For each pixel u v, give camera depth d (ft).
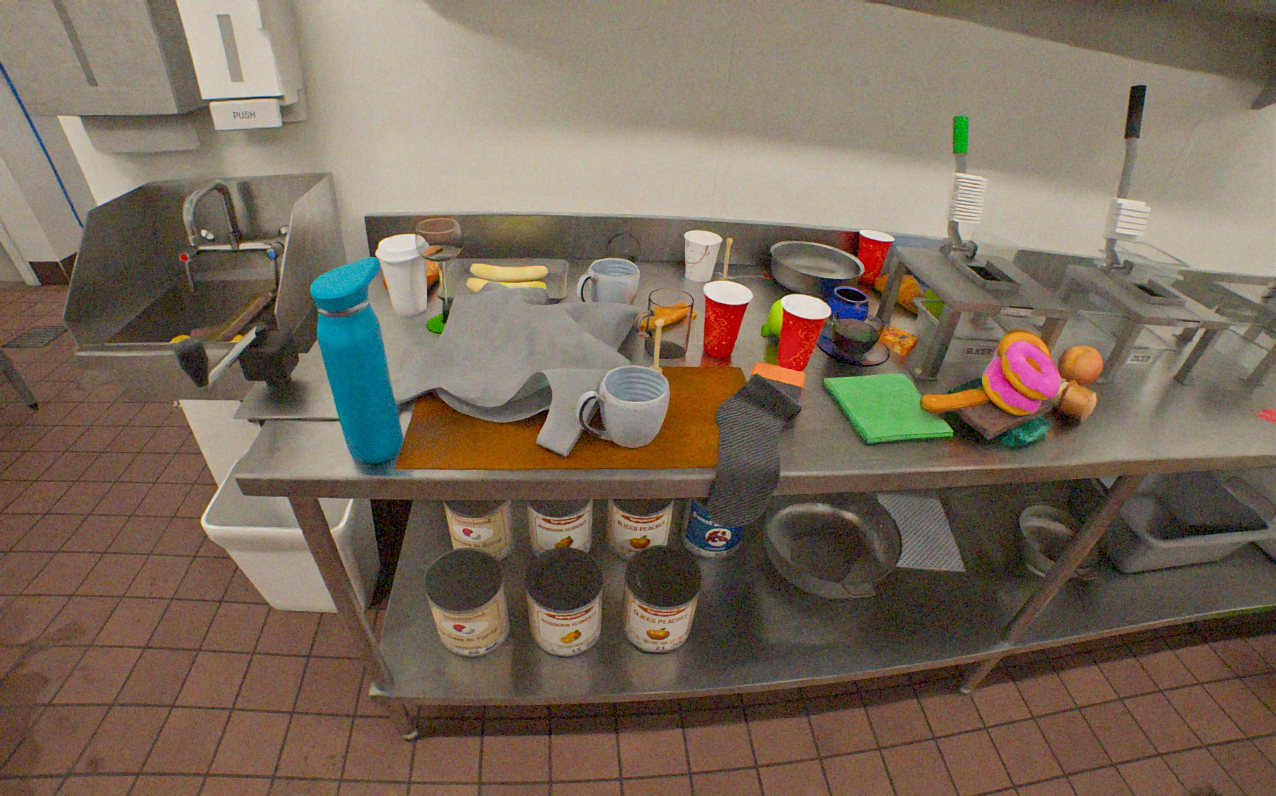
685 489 2.502
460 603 3.575
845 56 3.557
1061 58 3.616
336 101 3.392
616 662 3.954
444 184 3.818
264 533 4.065
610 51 3.433
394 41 3.234
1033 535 5.054
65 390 7.009
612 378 2.591
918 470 2.608
